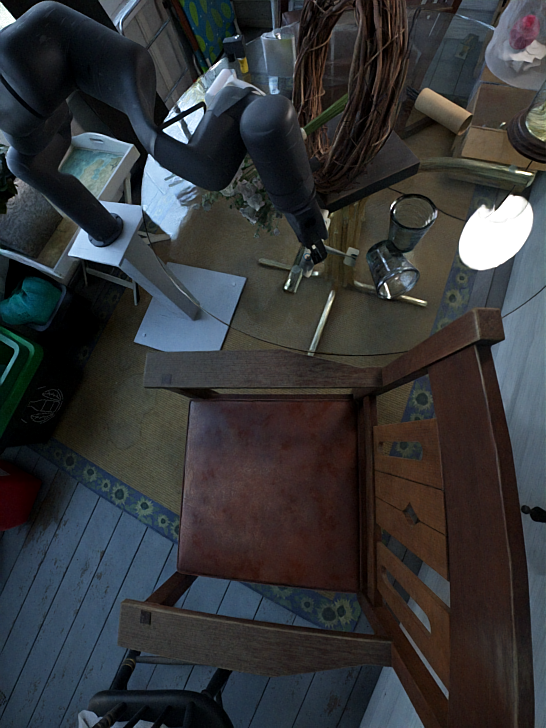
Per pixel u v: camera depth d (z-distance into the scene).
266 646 0.559
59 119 0.586
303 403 0.829
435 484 0.439
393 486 0.600
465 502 0.368
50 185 0.680
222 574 0.756
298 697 1.035
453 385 0.396
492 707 0.284
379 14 0.348
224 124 0.366
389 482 0.622
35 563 1.350
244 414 0.847
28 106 0.354
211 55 1.818
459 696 0.336
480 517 0.338
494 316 0.336
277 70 0.789
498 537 0.307
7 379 1.161
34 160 0.625
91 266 1.729
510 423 0.874
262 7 1.902
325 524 0.738
